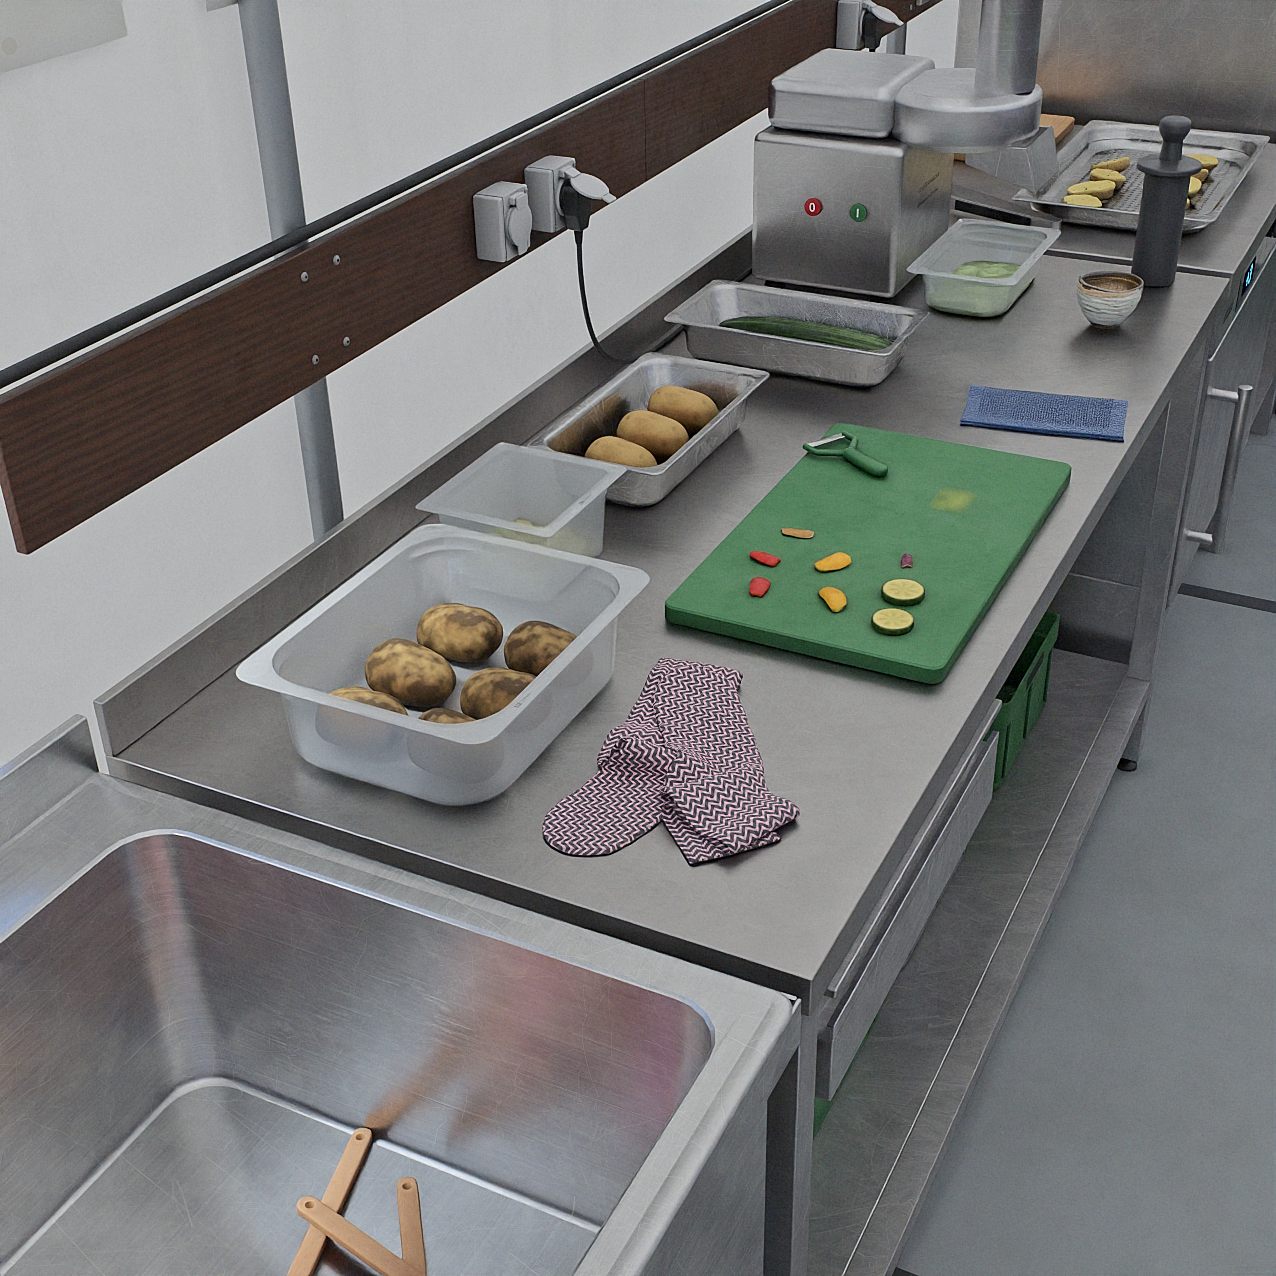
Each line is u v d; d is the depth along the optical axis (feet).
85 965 4.749
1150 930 8.745
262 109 5.471
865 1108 6.902
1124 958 8.570
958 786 5.676
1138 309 8.130
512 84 7.011
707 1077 3.970
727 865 4.628
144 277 5.304
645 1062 4.362
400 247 6.154
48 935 4.594
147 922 4.927
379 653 5.288
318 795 4.937
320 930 4.724
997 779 8.668
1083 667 9.690
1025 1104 7.758
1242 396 8.985
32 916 4.526
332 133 5.989
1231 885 9.037
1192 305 8.158
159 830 4.819
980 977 7.540
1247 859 9.218
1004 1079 7.889
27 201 4.824
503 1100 4.693
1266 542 12.257
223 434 5.489
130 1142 5.046
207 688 5.438
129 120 5.102
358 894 4.581
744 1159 4.113
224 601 6.022
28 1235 4.750
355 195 6.191
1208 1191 7.328
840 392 7.362
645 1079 4.391
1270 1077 7.877
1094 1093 7.808
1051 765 8.888
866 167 7.893
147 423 5.156
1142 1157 7.489
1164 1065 7.949
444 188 6.327
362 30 6.023
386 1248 4.599
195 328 5.257
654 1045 4.319
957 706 5.268
